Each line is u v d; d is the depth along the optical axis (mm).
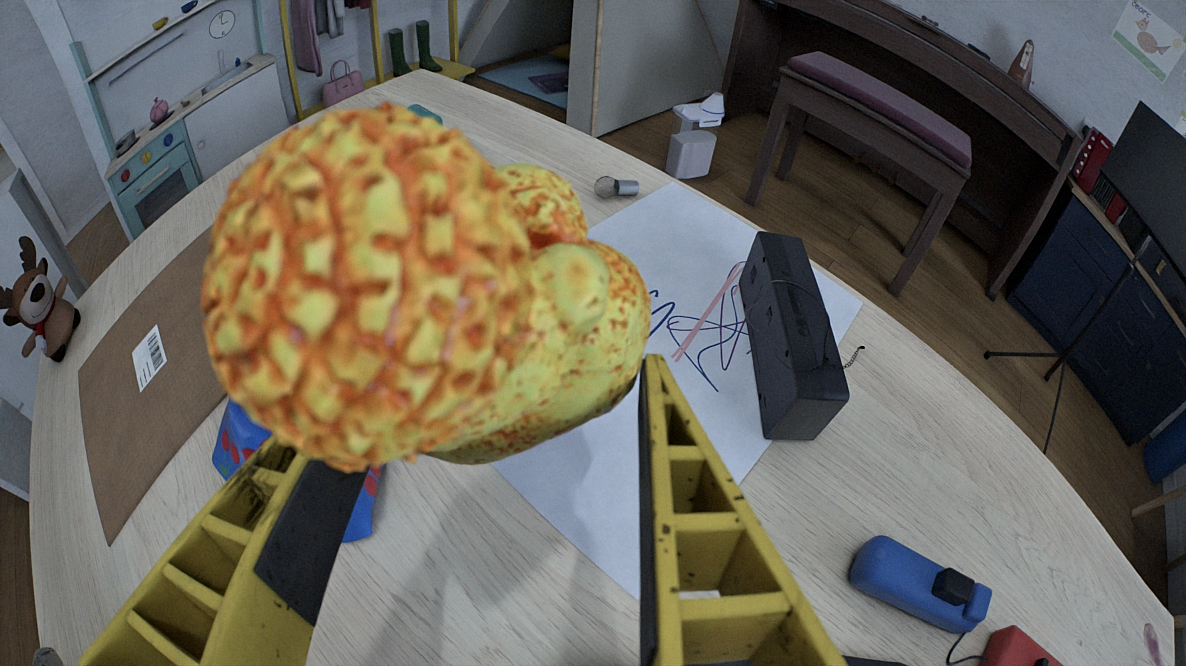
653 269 405
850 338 379
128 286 344
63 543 138
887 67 1449
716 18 1912
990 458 310
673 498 90
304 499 75
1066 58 750
